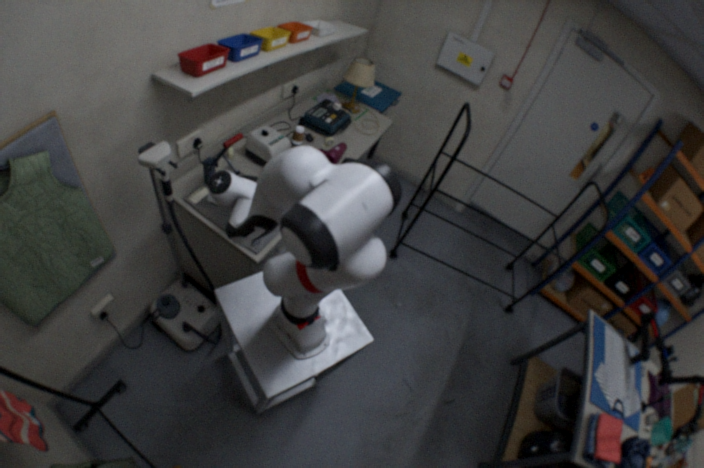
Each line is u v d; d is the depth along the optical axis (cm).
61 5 54.0
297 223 42.1
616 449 64.3
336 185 45.1
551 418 130.6
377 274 50.8
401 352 191.7
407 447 148.8
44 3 49.4
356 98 225.9
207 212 128.8
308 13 152.1
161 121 114.6
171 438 136.0
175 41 96.6
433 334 202.8
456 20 189.8
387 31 229.3
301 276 65.1
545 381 161.4
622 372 99.5
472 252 260.0
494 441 149.7
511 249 271.1
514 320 217.0
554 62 158.7
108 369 153.0
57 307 102.9
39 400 113.8
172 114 117.7
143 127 108.1
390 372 181.6
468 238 270.8
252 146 149.4
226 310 101.0
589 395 93.6
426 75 234.2
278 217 62.6
